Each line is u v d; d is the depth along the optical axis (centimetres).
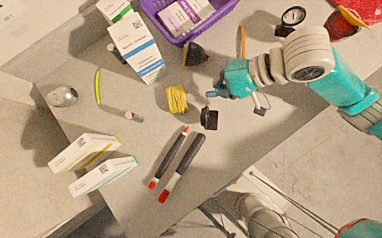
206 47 53.5
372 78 140.2
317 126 137.2
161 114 51.2
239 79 33.8
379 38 50.8
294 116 49.0
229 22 54.3
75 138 51.6
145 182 48.6
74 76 54.6
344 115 43.2
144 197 48.1
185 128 49.0
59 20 46.2
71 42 51.1
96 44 55.8
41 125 61.2
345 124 136.2
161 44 54.5
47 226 41.5
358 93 35.2
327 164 132.7
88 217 123.4
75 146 36.7
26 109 59.9
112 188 48.9
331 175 131.4
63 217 46.5
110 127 51.5
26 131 54.0
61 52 51.8
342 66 30.6
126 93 52.8
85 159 41.0
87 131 51.7
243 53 51.0
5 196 37.9
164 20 52.2
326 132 136.1
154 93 52.3
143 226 47.0
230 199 110.3
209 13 51.7
